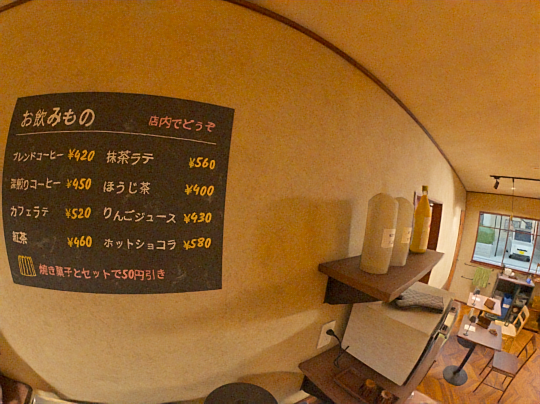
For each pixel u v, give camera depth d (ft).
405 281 1.348
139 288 1.049
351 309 2.291
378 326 1.748
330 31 1.418
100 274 0.909
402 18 0.936
